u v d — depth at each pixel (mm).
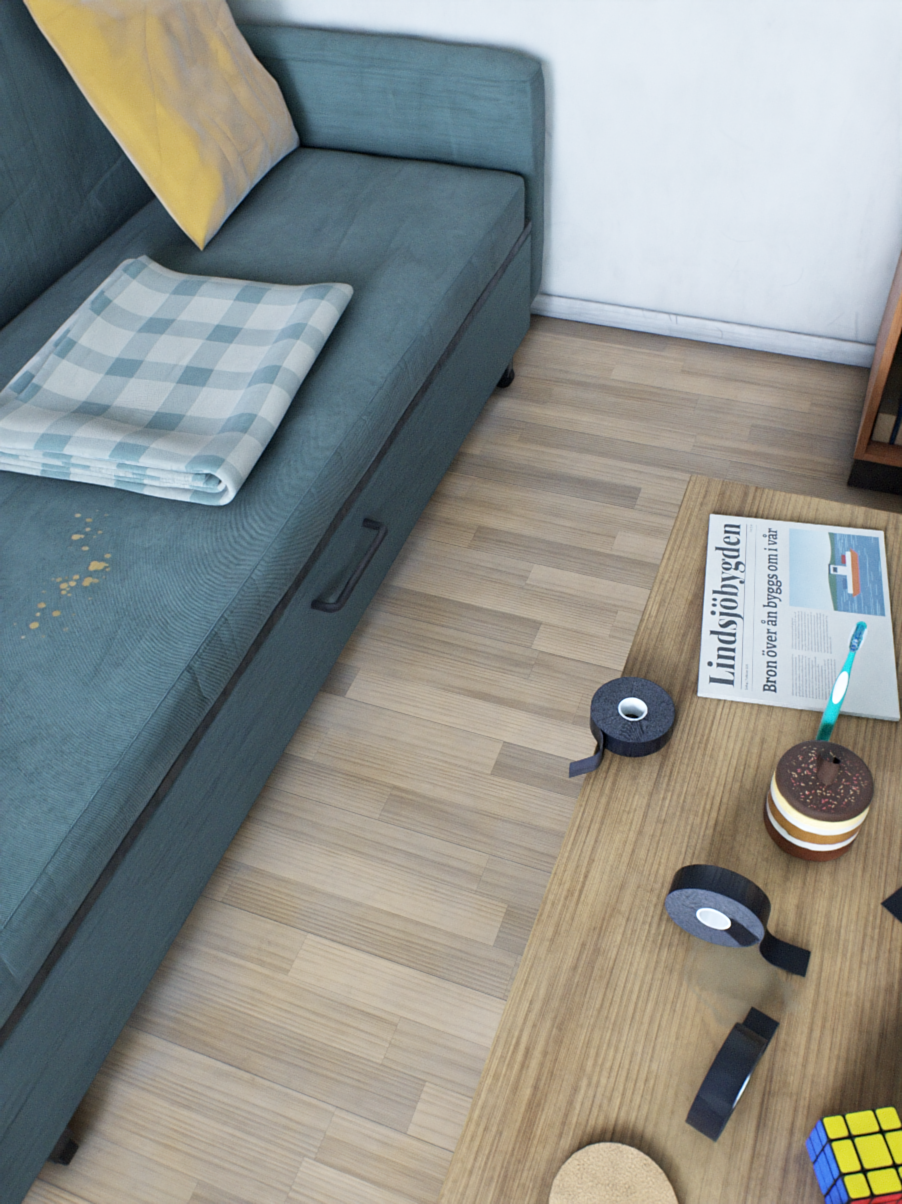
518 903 1472
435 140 2084
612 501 2020
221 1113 1303
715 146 2070
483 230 1900
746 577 1238
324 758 1652
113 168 1970
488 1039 1348
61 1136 1229
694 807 1041
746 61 1946
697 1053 883
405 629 1825
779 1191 811
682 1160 829
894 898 965
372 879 1508
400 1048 1346
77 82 1724
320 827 1569
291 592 1463
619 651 1769
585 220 2272
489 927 1450
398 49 2017
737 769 1068
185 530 1369
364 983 1406
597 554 1926
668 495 2023
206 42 1874
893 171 1987
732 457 2089
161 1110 1309
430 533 1984
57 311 1754
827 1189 795
